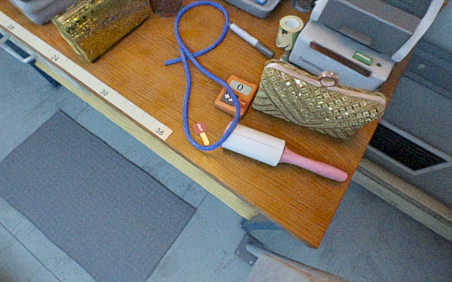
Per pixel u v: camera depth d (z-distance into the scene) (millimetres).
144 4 506
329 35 439
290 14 566
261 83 377
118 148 1359
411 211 1178
